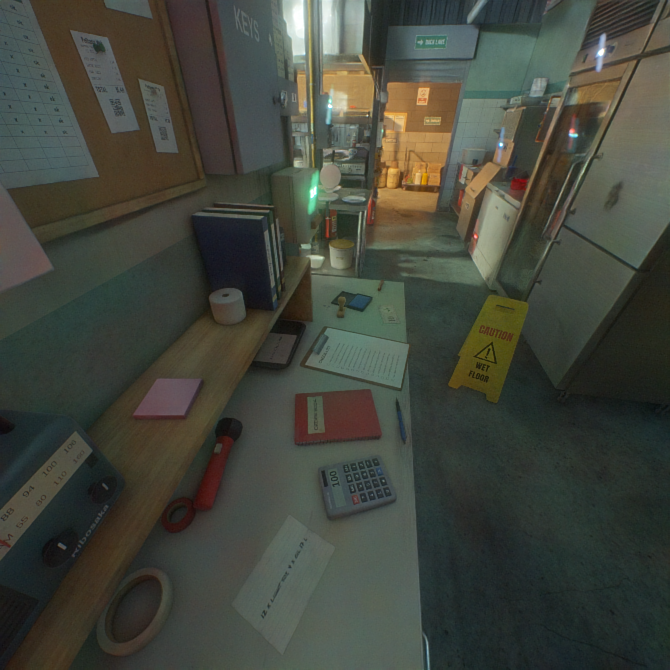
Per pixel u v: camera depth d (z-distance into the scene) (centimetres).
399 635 42.8
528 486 137.4
